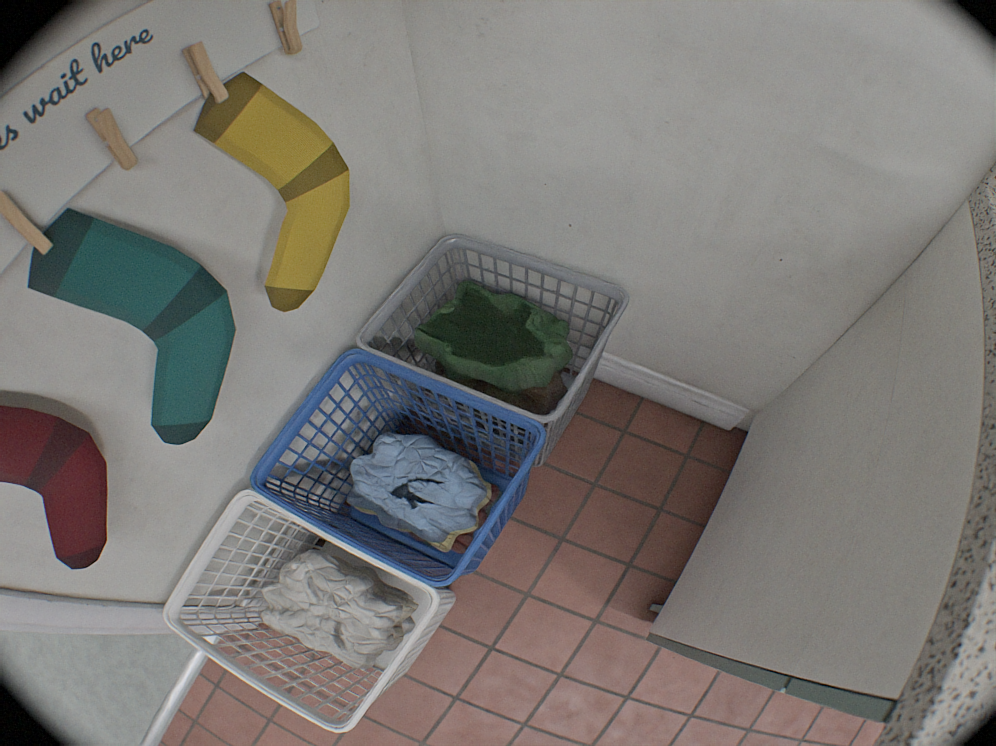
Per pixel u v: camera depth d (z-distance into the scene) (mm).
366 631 764
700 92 493
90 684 862
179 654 939
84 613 472
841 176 499
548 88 581
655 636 837
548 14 469
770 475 775
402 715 898
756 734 836
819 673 313
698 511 1104
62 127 259
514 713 901
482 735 876
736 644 505
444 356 900
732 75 451
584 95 570
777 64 410
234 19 331
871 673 252
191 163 420
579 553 1071
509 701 916
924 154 405
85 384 422
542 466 1166
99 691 856
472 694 925
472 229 953
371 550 690
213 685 907
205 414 516
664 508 1111
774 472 763
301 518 709
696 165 599
